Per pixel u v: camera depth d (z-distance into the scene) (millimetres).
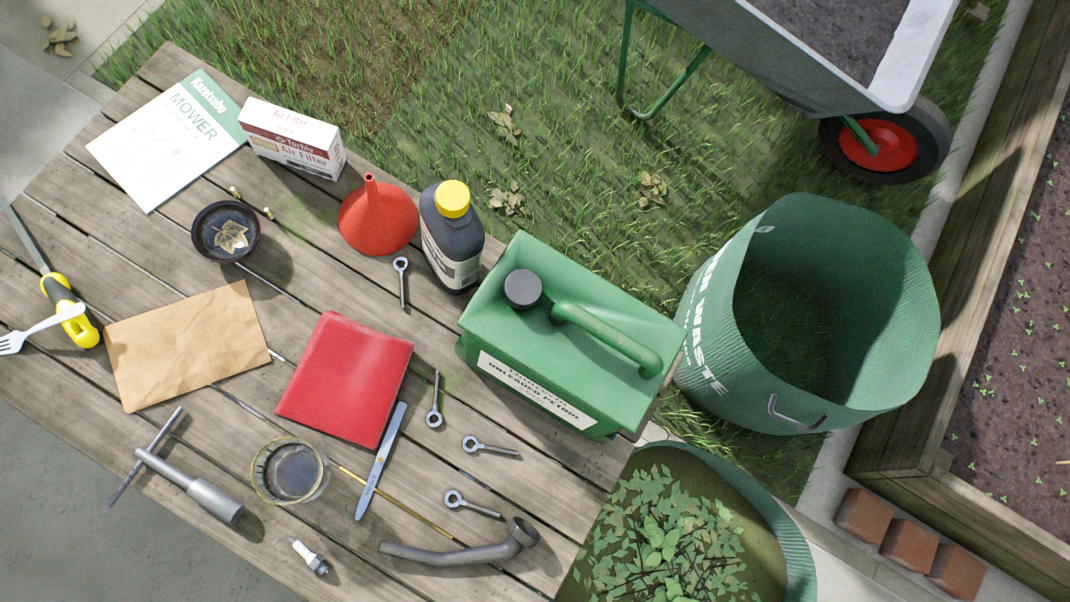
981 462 1565
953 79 2198
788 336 1842
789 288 1883
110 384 900
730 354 1406
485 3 2053
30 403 881
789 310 1864
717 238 1892
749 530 1377
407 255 1003
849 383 1703
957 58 2227
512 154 1906
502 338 789
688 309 1648
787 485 1747
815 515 1740
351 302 972
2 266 925
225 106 1030
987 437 1582
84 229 954
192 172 994
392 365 923
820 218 1555
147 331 917
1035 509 1549
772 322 1848
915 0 1669
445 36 1997
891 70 1559
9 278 922
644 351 753
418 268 999
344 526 887
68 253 942
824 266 1738
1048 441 1597
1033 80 2010
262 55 1897
